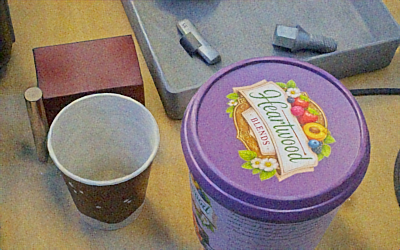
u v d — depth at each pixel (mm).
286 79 465
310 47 615
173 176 552
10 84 595
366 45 582
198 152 428
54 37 626
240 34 631
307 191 418
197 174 431
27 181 544
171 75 602
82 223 526
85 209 500
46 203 534
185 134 443
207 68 608
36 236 518
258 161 428
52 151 464
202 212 472
